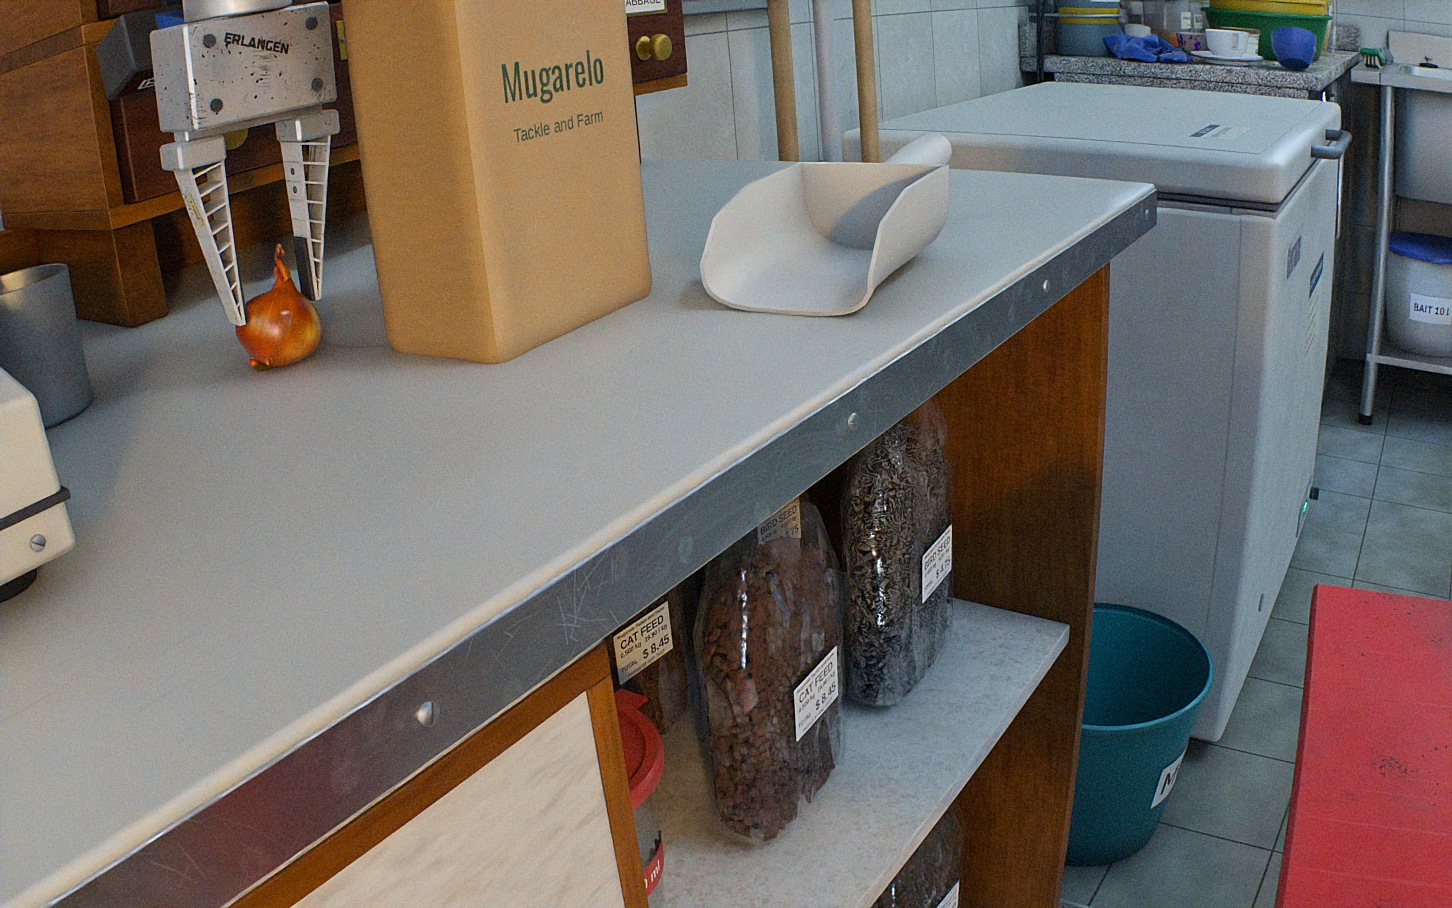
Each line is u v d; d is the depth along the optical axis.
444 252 0.500
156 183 0.594
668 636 0.838
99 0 0.547
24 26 0.587
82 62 0.552
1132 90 1.911
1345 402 2.717
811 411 0.435
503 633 0.313
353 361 0.535
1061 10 2.152
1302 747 0.329
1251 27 2.150
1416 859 0.271
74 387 0.497
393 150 0.495
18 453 0.306
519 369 0.499
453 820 0.333
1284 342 1.371
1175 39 2.321
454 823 0.333
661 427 0.421
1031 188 0.810
